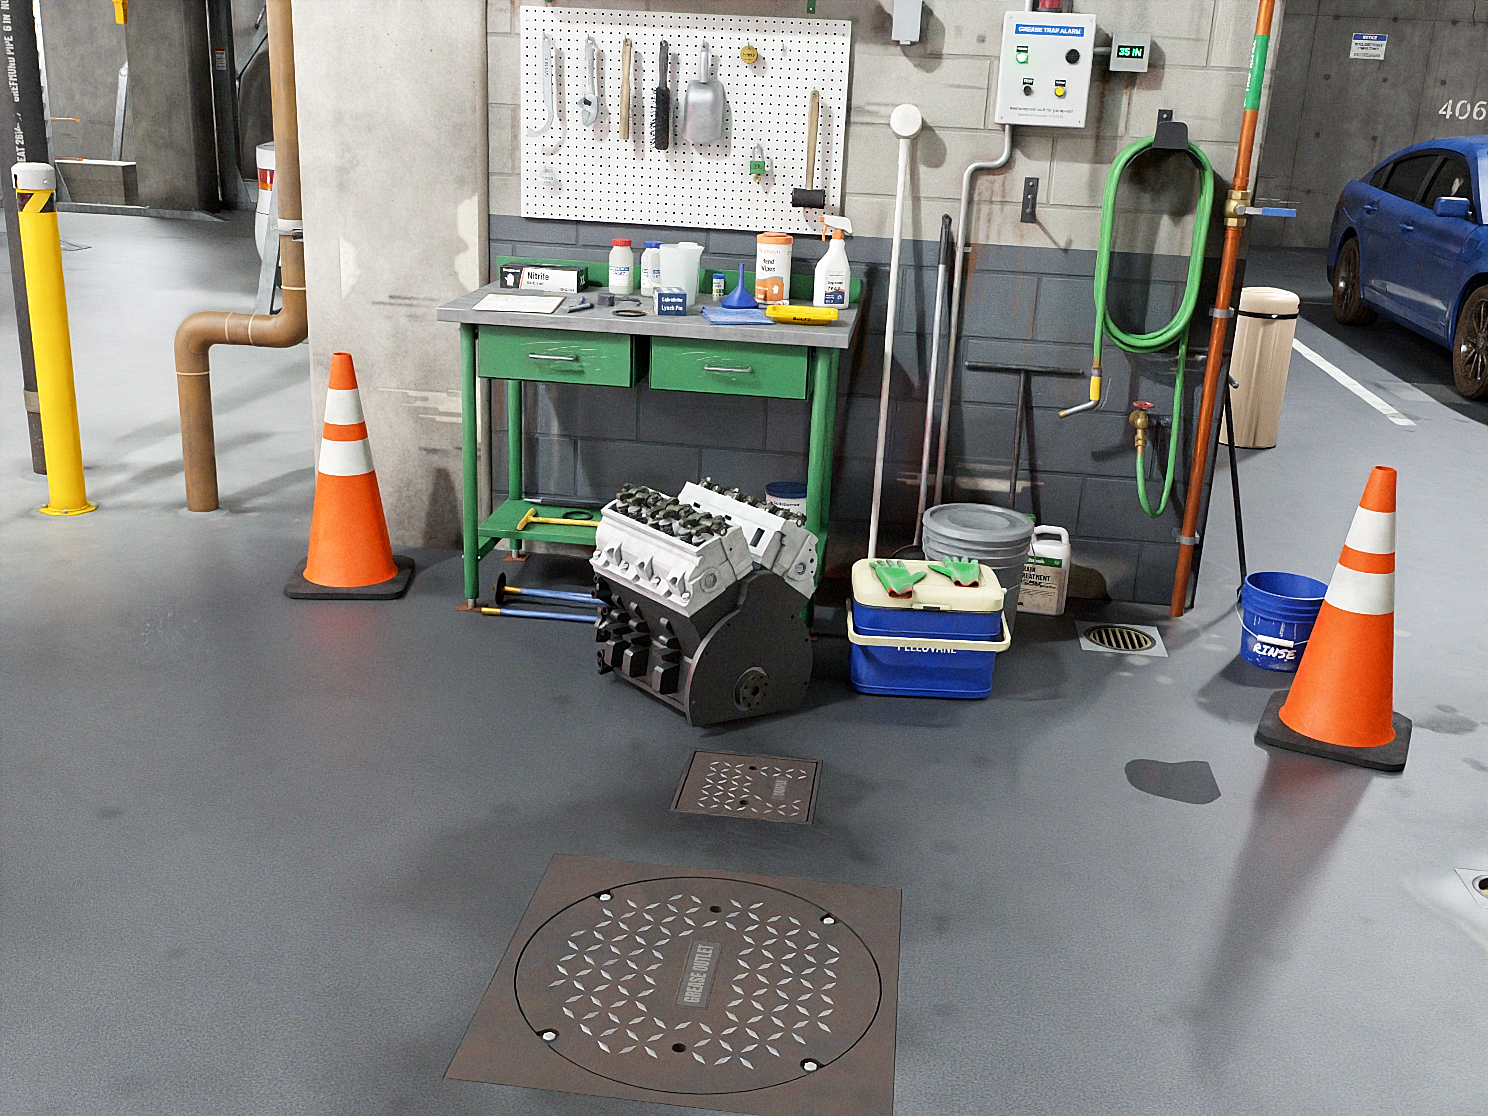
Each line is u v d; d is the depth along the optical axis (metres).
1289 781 3.487
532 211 4.472
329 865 2.921
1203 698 3.943
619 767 3.391
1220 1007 2.607
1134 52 4.099
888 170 4.330
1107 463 4.525
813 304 4.381
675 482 4.710
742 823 3.165
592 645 4.098
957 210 4.342
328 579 4.377
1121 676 4.065
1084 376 4.451
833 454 4.619
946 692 3.837
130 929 2.678
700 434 4.650
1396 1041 2.537
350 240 4.557
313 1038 2.406
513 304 4.086
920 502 4.449
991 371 4.479
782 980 2.624
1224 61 4.130
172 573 4.496
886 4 4.187
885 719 3.716
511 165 4.456
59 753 3.325
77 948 2.614
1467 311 8.282
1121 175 4.257
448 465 4.751
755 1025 2.497
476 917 2.769
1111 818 3.267
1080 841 3.160
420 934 2.706
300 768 3.311
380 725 3.544
